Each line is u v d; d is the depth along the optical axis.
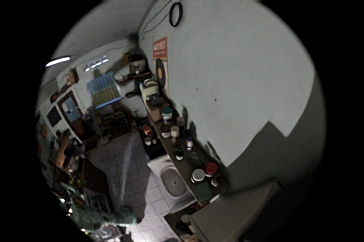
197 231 0.166
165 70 0.653
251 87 0.191
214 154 0.476
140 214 1.087
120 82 1.843
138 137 2.615
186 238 0.404
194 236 0.460
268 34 0.056
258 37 0.088
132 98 2.501
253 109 0.211
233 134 0.316
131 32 1.032
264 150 0.201
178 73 0.509
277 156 0.154
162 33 0.448
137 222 0.828
